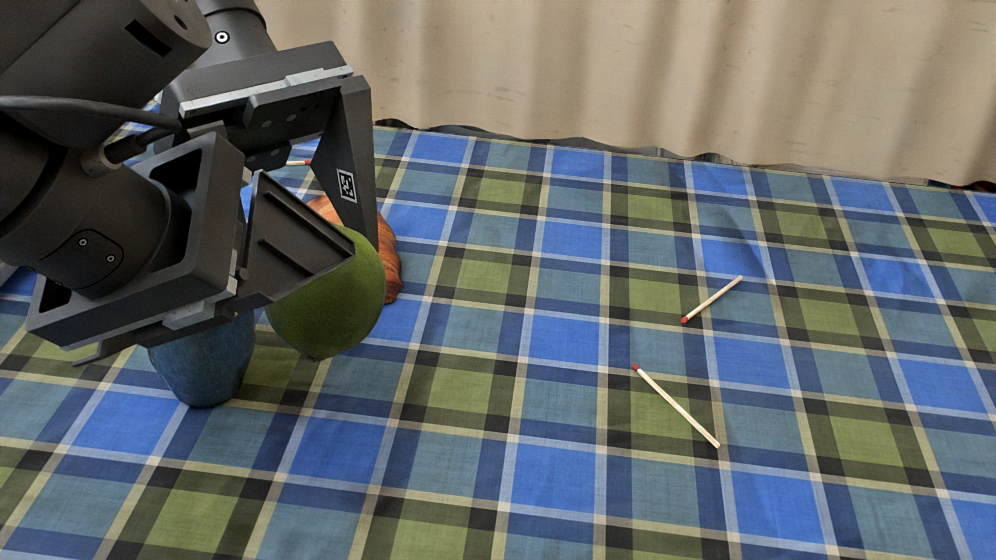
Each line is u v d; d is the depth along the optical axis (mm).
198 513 592
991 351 779
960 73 952
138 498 598
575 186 958
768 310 806
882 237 915
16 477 606
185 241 399
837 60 957
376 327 753
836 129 1001
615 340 759
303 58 520
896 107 969
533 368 725
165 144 515
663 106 1014
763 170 1012
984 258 896
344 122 526
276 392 685
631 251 867
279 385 691
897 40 935
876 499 638
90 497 597
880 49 943
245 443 642
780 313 803
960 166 1000
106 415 655
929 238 919
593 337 760
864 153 1007
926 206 971
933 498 642
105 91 323
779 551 597
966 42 933
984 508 638
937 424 703
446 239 863
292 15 982
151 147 966
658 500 625
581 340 756
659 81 996
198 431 649
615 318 783
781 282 842
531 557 581
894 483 651
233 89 492
